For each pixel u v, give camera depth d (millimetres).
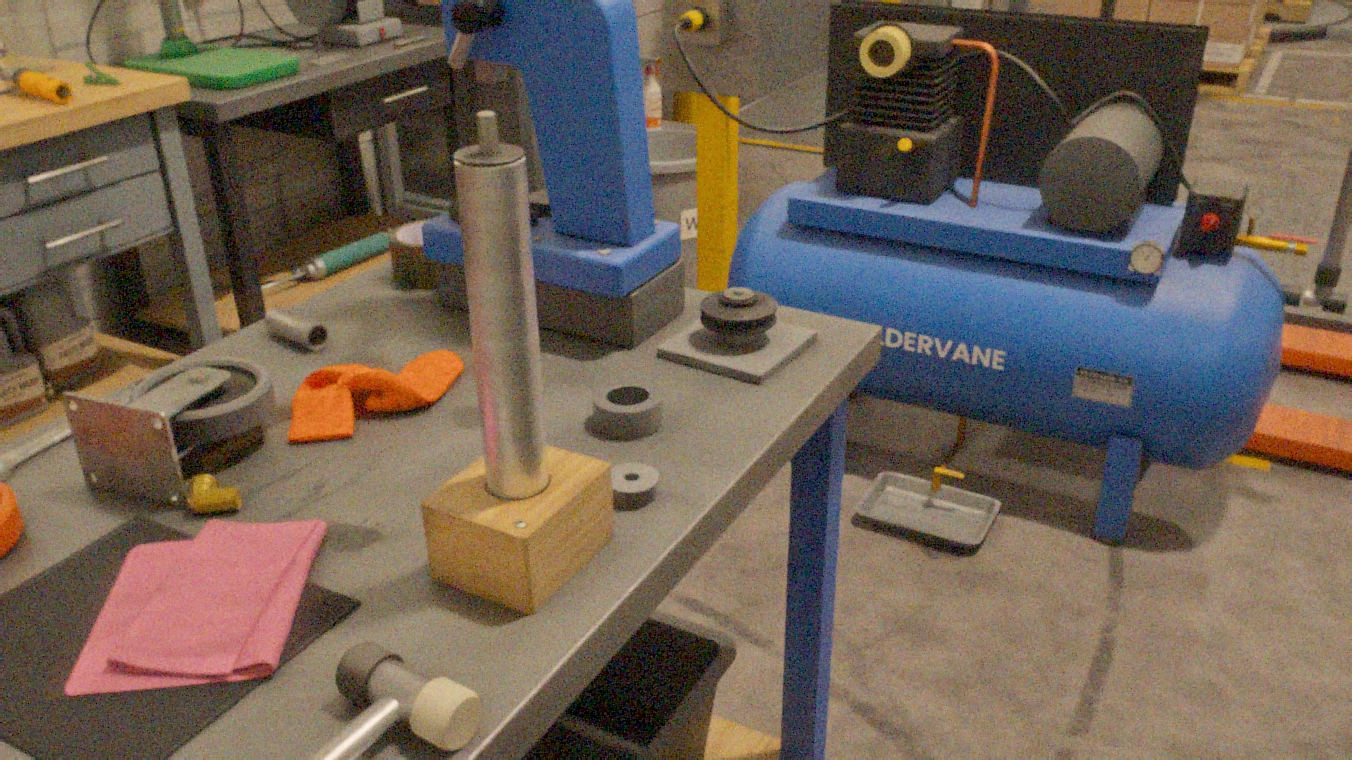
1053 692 2062
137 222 2453
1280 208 4071
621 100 1196
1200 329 2220
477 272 811
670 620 1597
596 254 1241
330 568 935
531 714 806
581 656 854
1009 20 2466
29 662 836
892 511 2569
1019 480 2683
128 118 2383
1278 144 5069
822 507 1402
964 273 2427
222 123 2640
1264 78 6159
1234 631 2202
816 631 1488
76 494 1038
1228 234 2239
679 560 972
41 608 891
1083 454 2782
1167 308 2253
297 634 859
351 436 1124
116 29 2934
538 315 1334
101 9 2887
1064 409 2388
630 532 975
